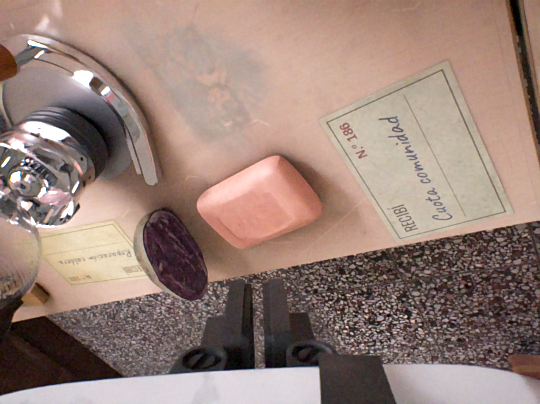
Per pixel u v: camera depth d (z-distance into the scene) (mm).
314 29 250
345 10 240
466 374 66
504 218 310
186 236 388
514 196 296
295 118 291
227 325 109
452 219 319
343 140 294
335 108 280
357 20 242
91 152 318
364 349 1825
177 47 276
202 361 101
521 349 1594
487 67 244
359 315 1675
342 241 360
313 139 299
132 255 437
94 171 324
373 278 1514
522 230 1240
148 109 313
